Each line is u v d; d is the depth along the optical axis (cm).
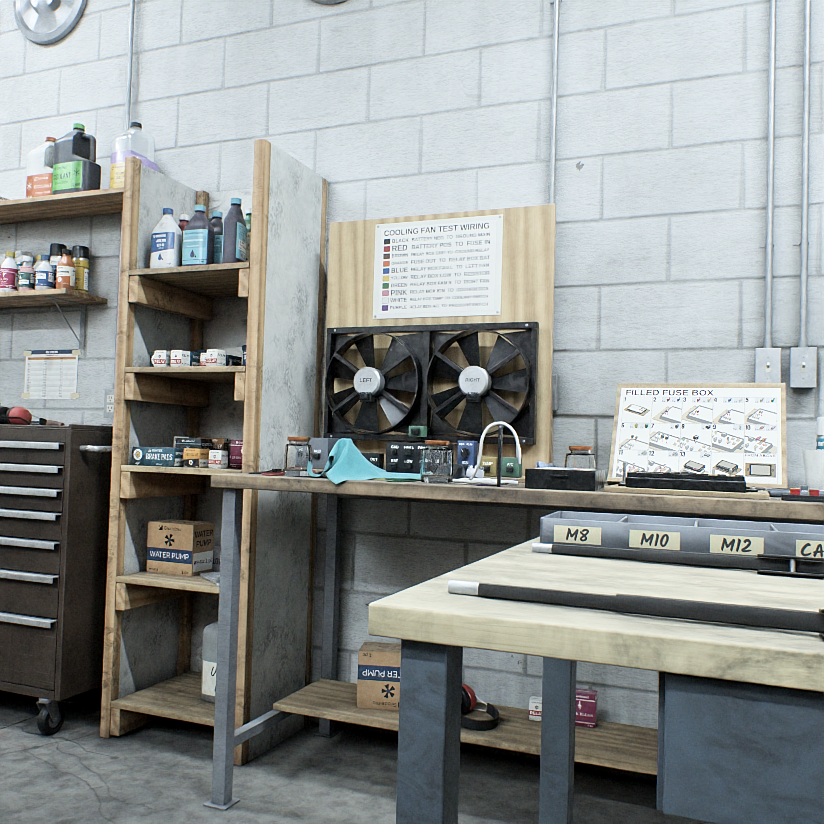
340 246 272.1
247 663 246.5
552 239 245.4
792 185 233.8
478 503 256.6
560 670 97.2
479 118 270.1
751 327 236.2
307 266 276.7
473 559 264.2
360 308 268.3
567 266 257.0
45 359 336.2
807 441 229.4
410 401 260.3
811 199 231.7
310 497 281.0
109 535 266.6
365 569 278.4
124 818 208.4
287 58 299.1
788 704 47.3
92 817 208.3
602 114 255.0
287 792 226.9
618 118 253.1
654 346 246.1
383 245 266.0
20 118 347.7
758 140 237.9
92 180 310.4
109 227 326.8
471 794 229.3
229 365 260.8
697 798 48.9
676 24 247.7
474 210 269.5
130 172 270.0
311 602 282.8
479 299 252.9
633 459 223.1
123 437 267.3
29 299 320.8
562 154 259.2
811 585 69.7
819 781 46.5
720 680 48.7
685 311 243.2
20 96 348.3
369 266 267.8
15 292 314.4
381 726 231.6
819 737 46.6
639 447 224.5
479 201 268.8
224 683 217.8
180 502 299.7
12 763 241.0
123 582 263.6
